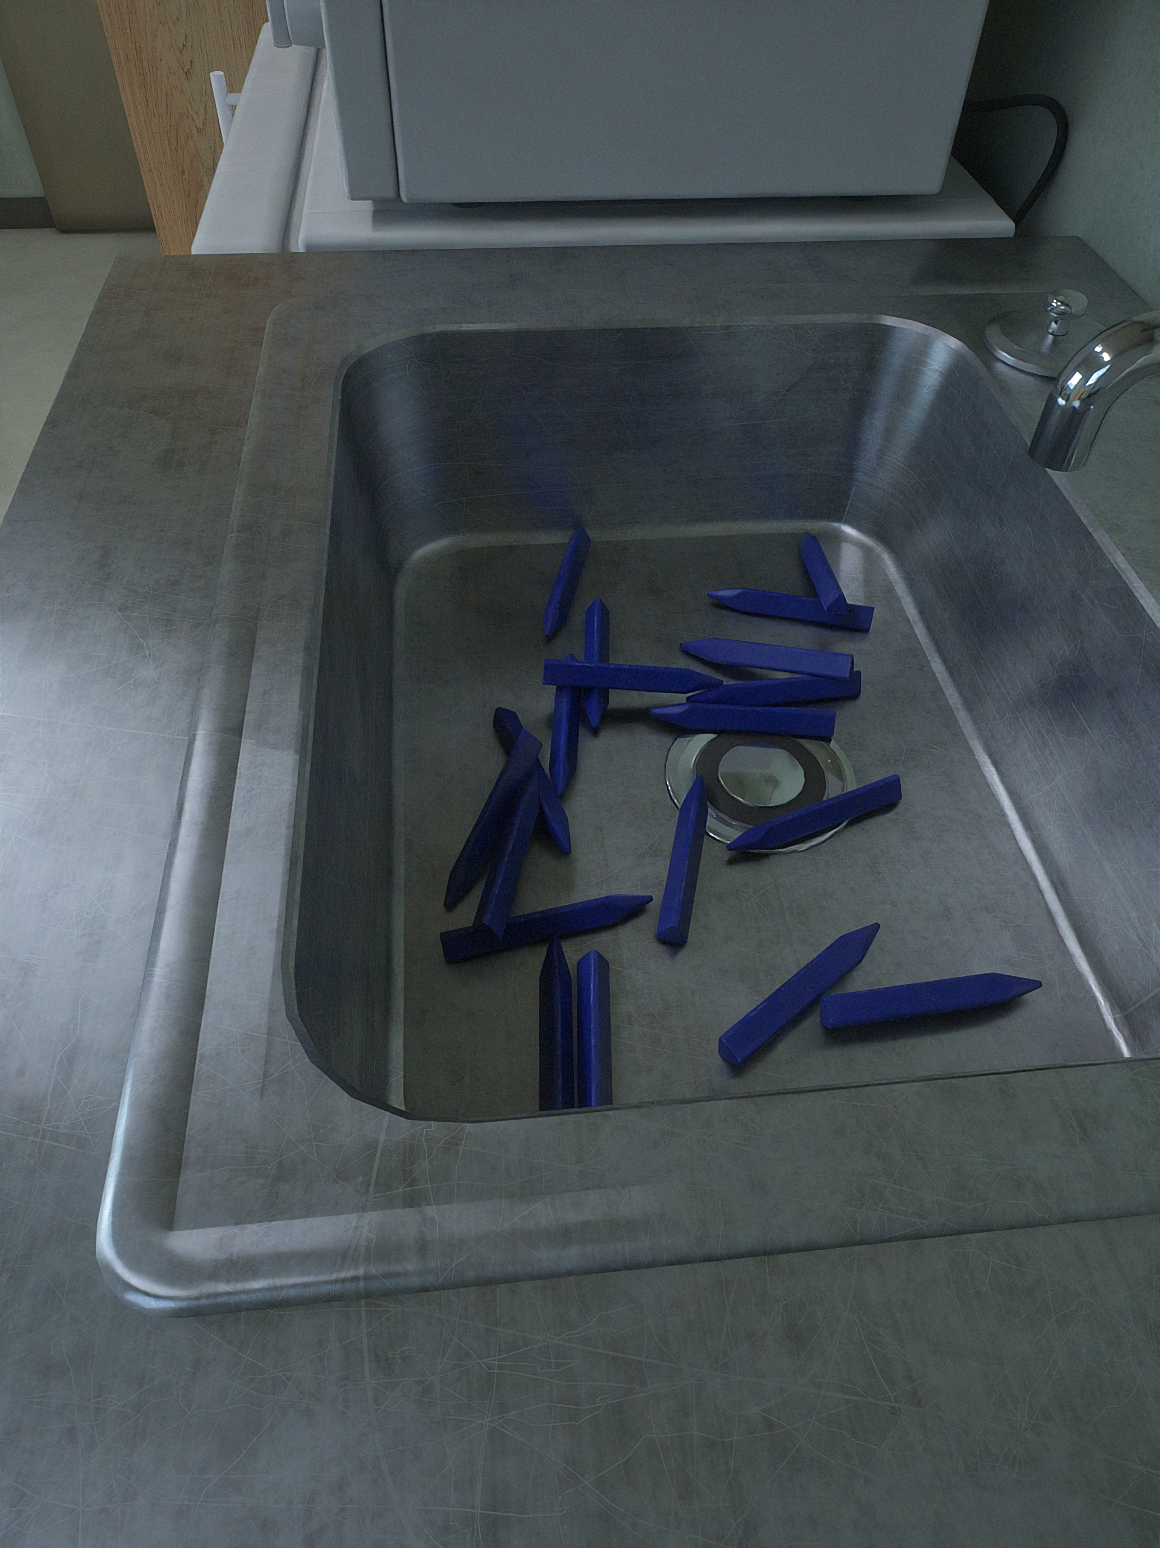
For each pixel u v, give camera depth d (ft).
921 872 1.544
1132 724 1.364
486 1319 0.773
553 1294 0.786
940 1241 0.817
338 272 1.924
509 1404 0.738
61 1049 0.906
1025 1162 0.848
